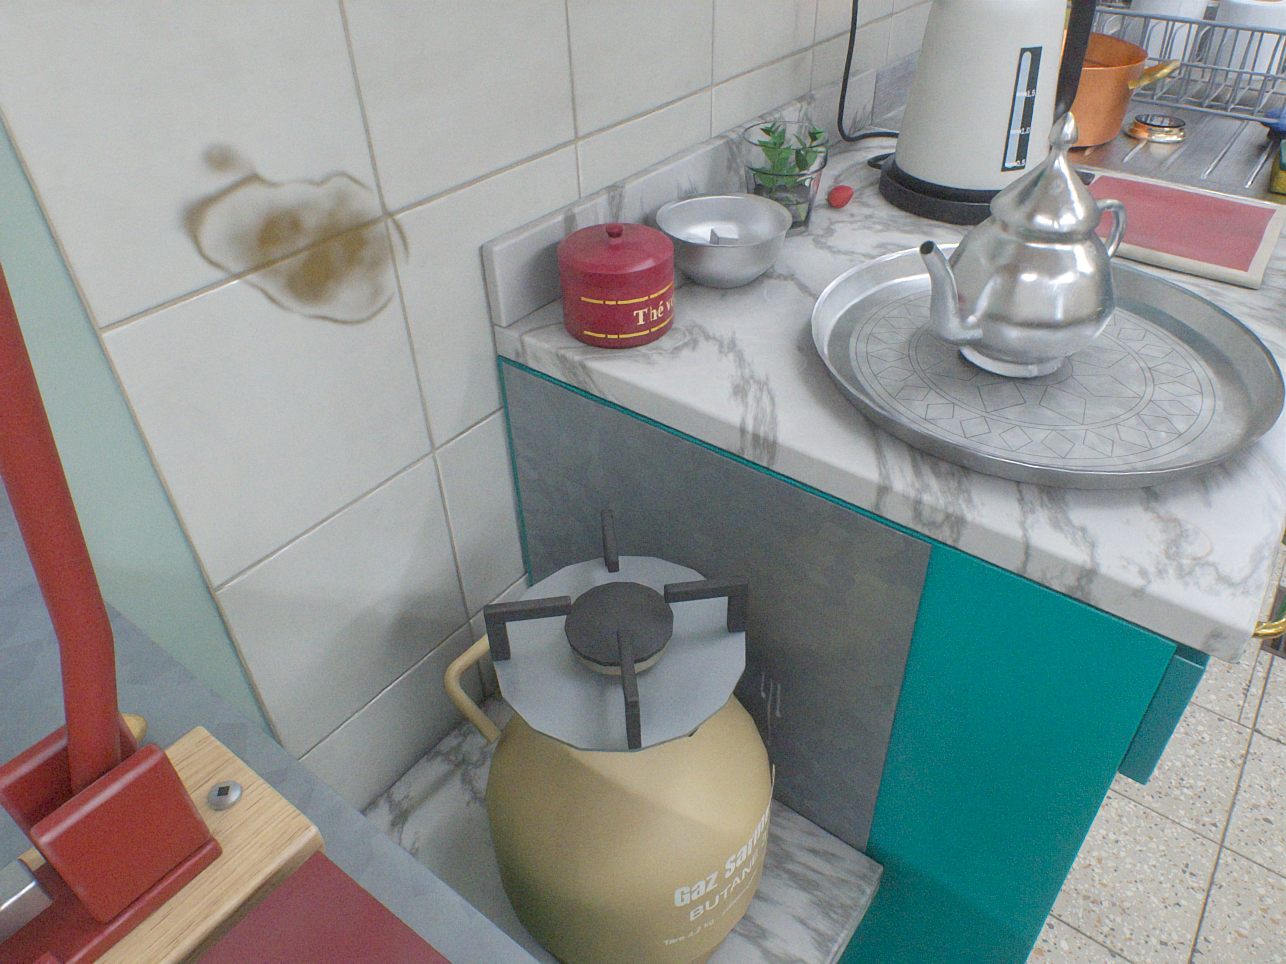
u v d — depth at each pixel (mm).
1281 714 1549
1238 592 515
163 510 587
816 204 966
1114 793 1429
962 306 656
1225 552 541
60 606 296
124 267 509
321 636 733
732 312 775
